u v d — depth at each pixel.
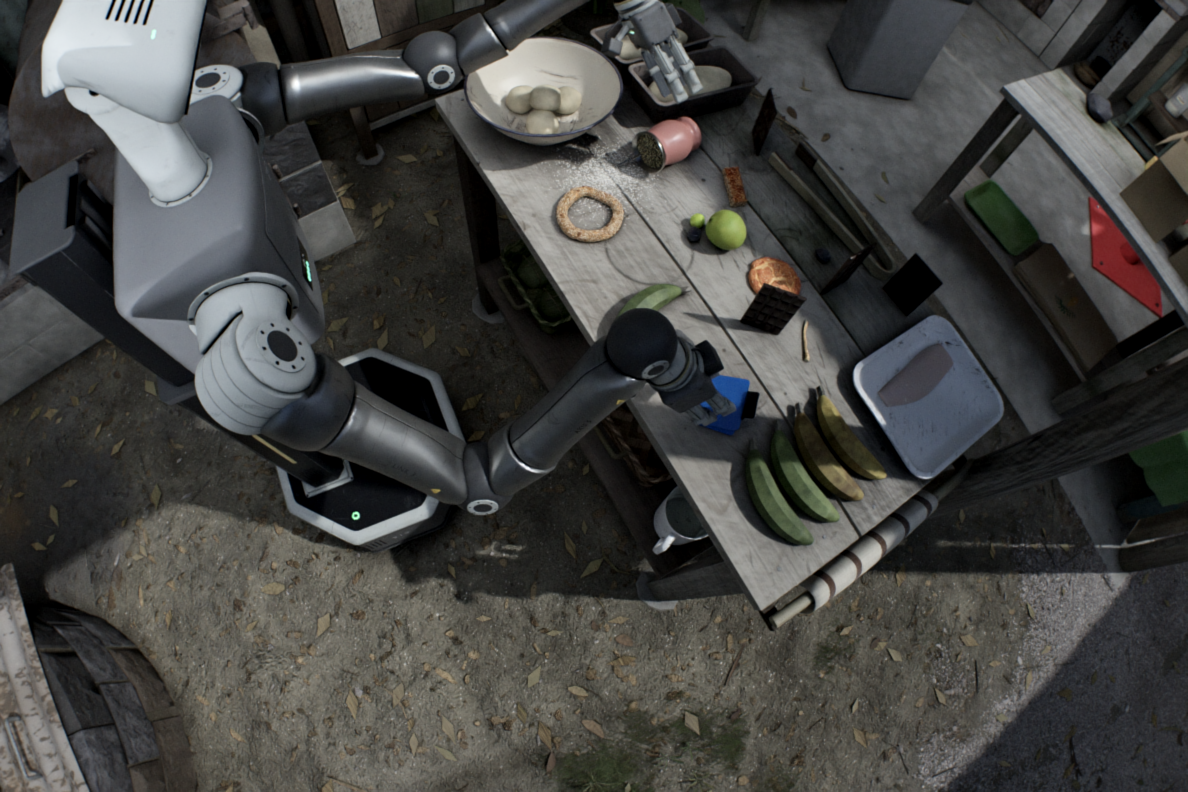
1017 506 1.746
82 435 1.641
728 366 0.928
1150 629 1.596
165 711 1.327
